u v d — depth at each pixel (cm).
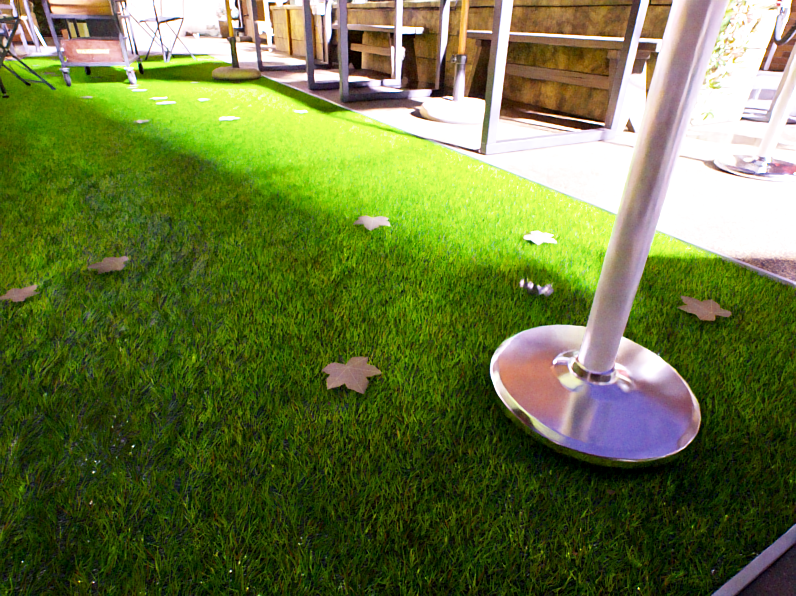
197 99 330.2
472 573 51.8
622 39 231.3
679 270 114.9
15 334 88.0
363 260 116.0
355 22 535.1
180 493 59.7
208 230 132.3
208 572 51.2
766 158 188.0
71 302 97.1
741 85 279.9
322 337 88.7
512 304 99.9
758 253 123.5
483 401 74.2
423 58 434.5
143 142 221.8
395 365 81.2
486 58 328.4
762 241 130.4
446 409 72.5
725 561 52.7
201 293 102.0
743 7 240.6
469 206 152.8
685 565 52.9
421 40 430.9
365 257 116.5
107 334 87.7
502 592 49.6
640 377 73.9
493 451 66.7
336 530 55.9
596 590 50.4
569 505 59.2
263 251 121.0
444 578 50.9
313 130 247.9
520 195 162.2
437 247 125.6
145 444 66.5
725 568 52.7
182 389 76.5
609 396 69.6
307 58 366.9
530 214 146.2
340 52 311.8
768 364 84.1
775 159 197.3
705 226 139.4
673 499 58.9
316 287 105.0
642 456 61.6
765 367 82.0
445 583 50.8
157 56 653.3
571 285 108.6
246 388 77.0
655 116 53.6
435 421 71.1
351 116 283.2
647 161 55.8
